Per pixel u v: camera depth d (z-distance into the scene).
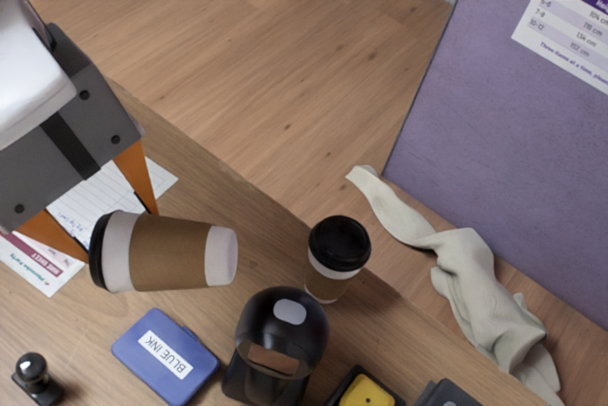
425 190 2.005
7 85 0.325
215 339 0.715
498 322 1.671
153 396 0.668
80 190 0.797
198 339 0.711
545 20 1.461
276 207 0.831
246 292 0.754
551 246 1.827
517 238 1.887
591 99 1.503
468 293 1.734
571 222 1.737
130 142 0.448
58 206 0.779
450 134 1.817
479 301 1.714
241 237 0.796
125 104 0.890
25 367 0.603
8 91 0.324
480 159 1.803
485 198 1.874
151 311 0.704
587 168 1.613
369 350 0.737
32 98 0.325
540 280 1.927
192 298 0.739
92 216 0.778
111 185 0.808
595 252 1.746
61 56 0.410
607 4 1.359
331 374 0.713
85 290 0.723
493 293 1.726
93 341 0.691
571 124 1.571
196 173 0.841
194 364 0.677
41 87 0.327
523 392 0.738
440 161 1.898
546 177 1.703
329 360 0.722
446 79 1.718
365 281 0.789
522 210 1.816
